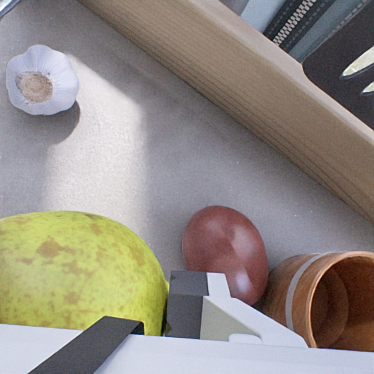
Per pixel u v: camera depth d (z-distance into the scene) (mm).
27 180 272
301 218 314
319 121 250
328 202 323
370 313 259
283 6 289
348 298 283
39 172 275
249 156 315
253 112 290
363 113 179
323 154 280
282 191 315
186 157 303
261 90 260
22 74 242
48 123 284
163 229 287
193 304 82
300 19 290
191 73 296
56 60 250
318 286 300
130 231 97
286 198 315
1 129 275
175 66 301
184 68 296
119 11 283
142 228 283
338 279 287
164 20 259
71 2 308
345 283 283
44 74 244
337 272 284
